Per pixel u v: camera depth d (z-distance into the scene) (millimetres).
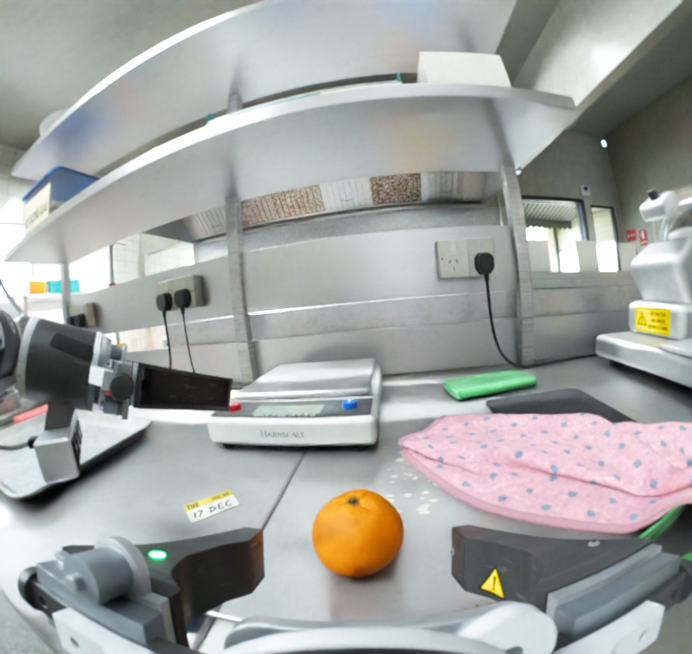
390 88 308
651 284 398
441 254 545
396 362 629
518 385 433
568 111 290
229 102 553
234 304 619
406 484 245
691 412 216
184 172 424
